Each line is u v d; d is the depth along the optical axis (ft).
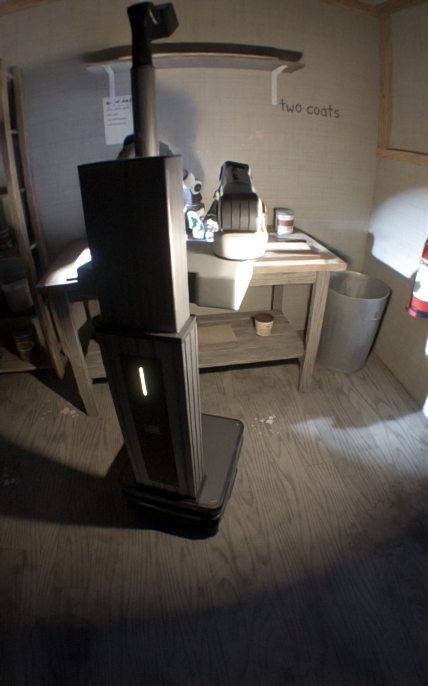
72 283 4.189
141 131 1.909
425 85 3.702
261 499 4.339
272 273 4.763
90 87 4.476
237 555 3.656
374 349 7.175
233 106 5.038
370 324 5.855
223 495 3.571
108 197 1.902
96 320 6.819
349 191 6.192
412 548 3.395
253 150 5.565
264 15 3.969
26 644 2.471
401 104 4.486
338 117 5.259
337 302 5.803
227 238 2.476
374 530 3.735
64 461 4.895
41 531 3.833
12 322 6.833
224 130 5.292
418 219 5.030
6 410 5.830
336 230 6.679
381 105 4.915
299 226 6.549
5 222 5.591
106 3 3.518
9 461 4.813
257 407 5.883
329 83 4.840
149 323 2.366
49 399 6.122
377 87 4.866
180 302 2.306
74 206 5.705
